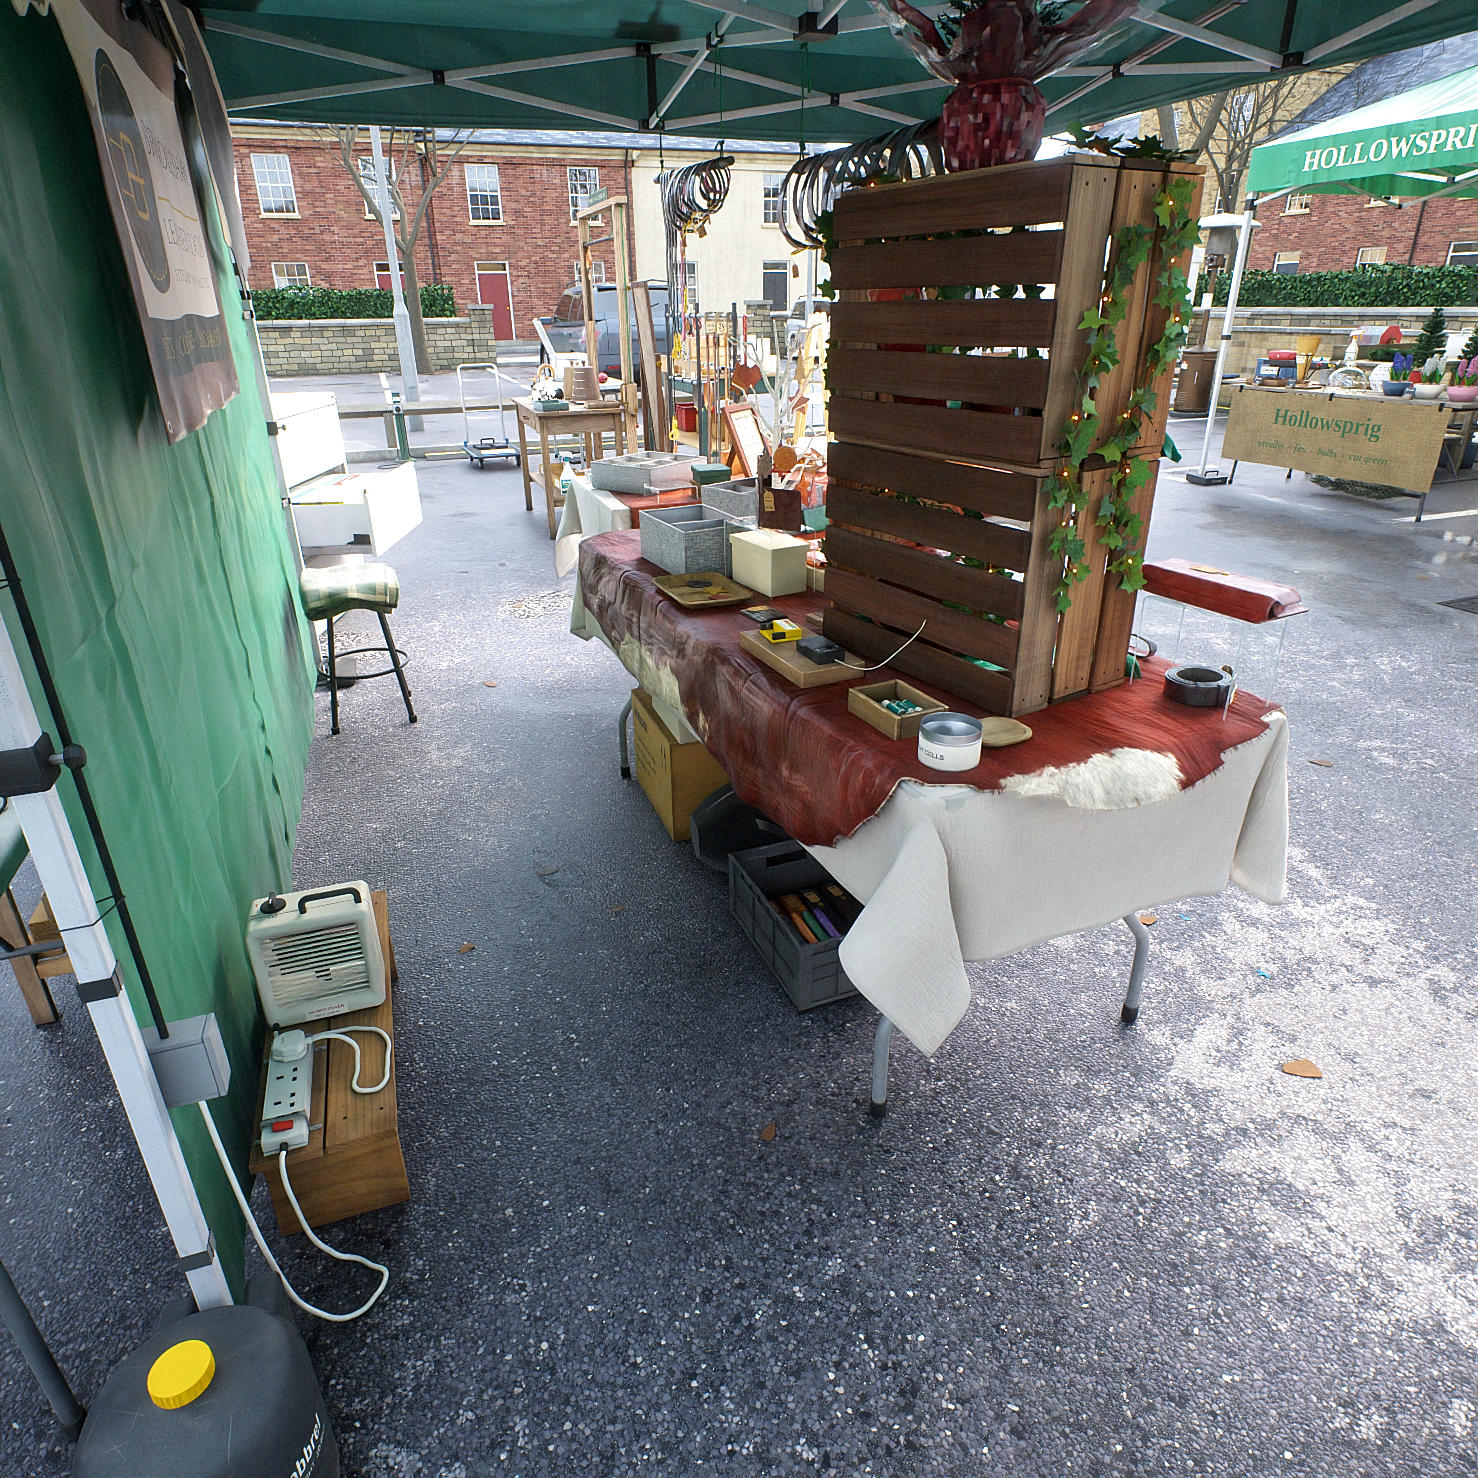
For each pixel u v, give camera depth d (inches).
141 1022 45.99
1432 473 236.90
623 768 118.49
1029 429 54.18
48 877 37.29
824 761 60.11
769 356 306.78
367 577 129.75
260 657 100.14
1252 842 64.94
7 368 43.14
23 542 41.16
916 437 62.06
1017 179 51.10
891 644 69.04
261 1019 73.06
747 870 90.83
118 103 63.80
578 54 130.95
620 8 126.53
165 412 62.95
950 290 57.79
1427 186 290.34
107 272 62.42
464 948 87.59
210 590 79.19
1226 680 62.85
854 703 62.09
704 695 78.57
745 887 87.42
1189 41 119.56
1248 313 474.80
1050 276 50.73
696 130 141.25
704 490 112.00
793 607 84.40
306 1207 60.53
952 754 54.06
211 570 83.52
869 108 147.12
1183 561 64.26
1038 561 57.58
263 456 127.22
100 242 61.92
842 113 146.93
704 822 95.15
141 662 57.24
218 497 87.22
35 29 54.84
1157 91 125.07
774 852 91.20
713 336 222.64
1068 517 57.66
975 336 55.98
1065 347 52.73
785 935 79.20
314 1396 45.05
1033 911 58.54
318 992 68.05
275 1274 50.44
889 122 149.89
